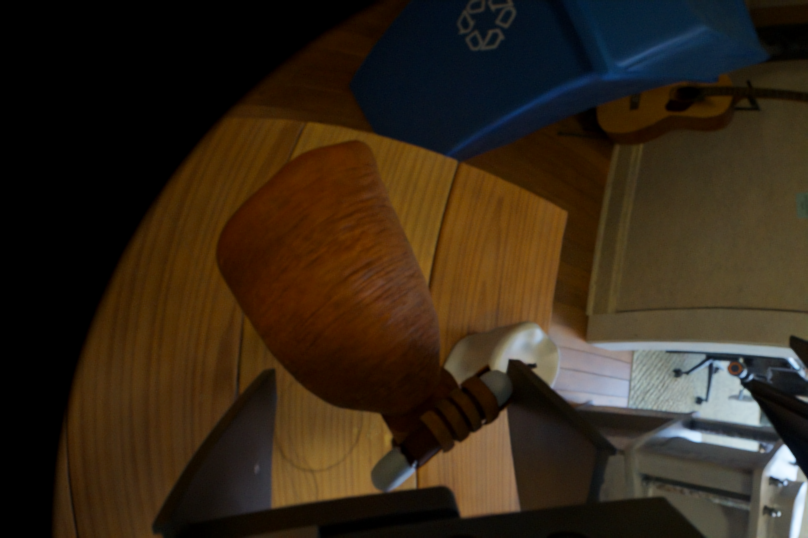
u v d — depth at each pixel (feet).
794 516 3.370
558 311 3.973
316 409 0.620
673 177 3.415
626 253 4.008
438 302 0.805
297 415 0.581
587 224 3.790
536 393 0.330
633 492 3.507
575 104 1.581
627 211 3.794
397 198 0.556
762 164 2.893
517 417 0.376
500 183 0.774
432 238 0.700
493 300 0.953
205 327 0.299
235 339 0.379
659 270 3.874
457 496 1.066
